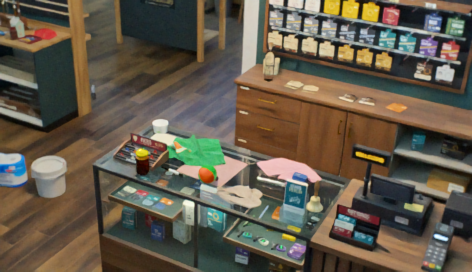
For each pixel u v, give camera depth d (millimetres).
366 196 2889
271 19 4512
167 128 3702
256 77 4593
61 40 5393
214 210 3145
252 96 4539
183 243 3452
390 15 4056
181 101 6297
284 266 3150
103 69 7020
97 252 4079
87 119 5855
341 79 4566
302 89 4398
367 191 2949
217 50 7723
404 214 2800
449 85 4167
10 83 6044
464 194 2893
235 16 9086
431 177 4195
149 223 3563
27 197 4635
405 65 4260
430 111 4146
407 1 3919
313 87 4438
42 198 4630
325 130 4353
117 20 7689
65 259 4005
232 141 5550
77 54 5616
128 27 7684
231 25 8682
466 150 4098
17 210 4480
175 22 7298
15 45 5180
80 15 5519
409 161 4557
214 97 6415
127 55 7457
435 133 4367
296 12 4493
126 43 7849
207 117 5980
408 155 4141
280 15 4460
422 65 4087
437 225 2687
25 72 5422
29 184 4798
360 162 4321
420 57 4180
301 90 4398
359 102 4226
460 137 4289
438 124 3968
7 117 5773
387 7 4155
